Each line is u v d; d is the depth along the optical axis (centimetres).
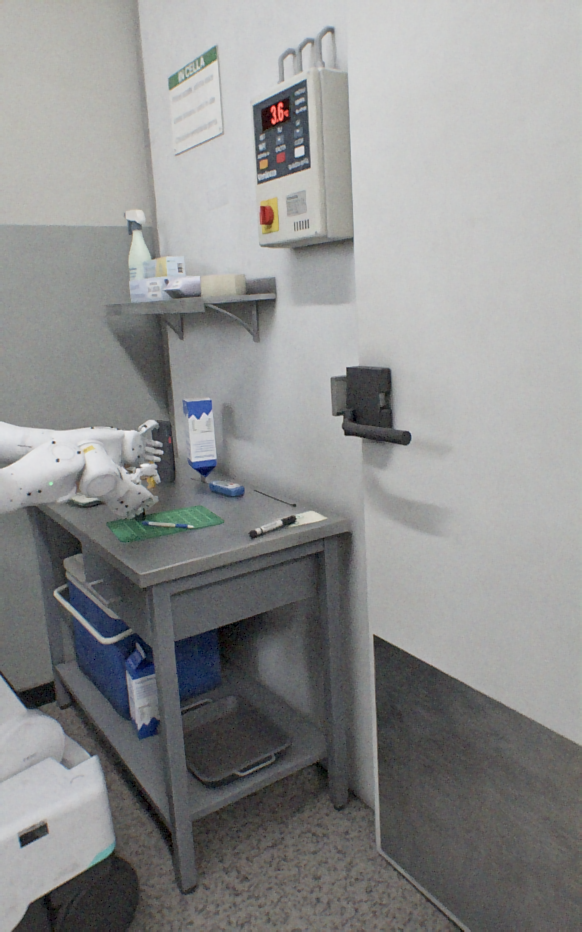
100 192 221.2
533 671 115.0
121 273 228.3
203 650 201.3
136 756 176.3
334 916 146.6
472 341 114.9
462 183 111.6
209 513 171.1
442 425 123.4
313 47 150.1
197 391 221.6
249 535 152.7
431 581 132.0
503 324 109.3
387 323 131.0
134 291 205.2
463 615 126.4
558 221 98.8
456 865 138.5
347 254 151.3
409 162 120.3
